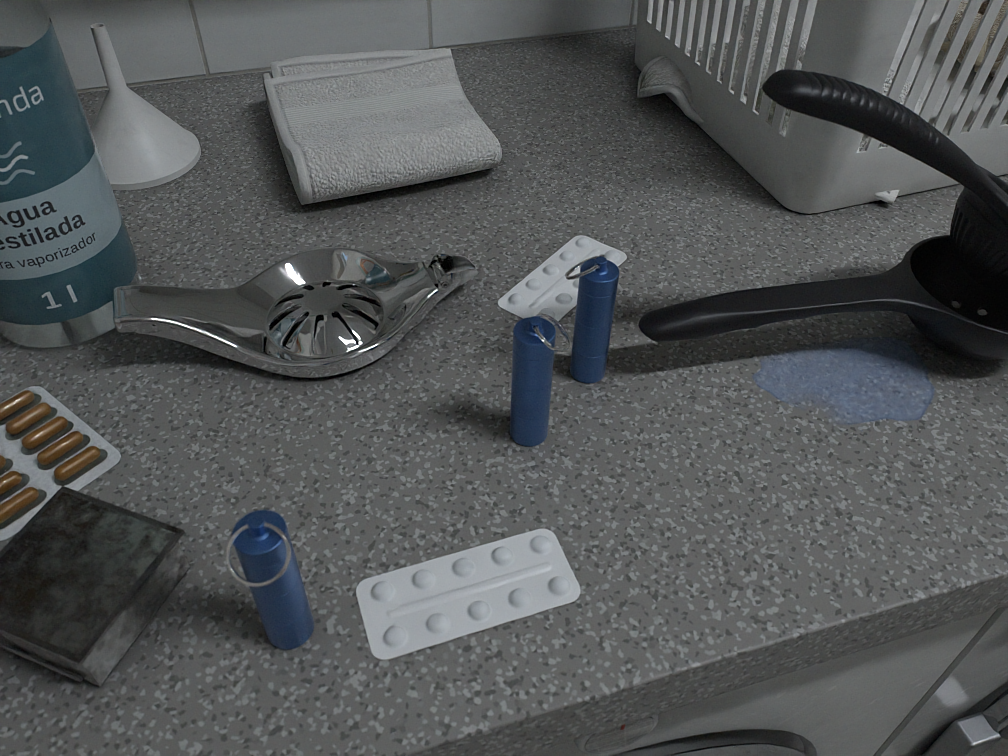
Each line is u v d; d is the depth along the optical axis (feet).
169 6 2.257
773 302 1.462
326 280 1.719
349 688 1.118
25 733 1.071
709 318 1.442
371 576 1.240
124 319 1.430
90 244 1.490
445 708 1.100
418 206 1.945
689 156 2.119
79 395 1.500
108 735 1.070
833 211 1.946
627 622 1.191
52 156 1.363
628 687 1.125
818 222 1.913
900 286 1.500
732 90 2.184
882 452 1.422
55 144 1.361
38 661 1.118
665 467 1.394
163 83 2.383
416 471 1.383
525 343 1.259
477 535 1.294
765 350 1.602
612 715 1.176
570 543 1.285
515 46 2.584
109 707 1.096
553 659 1.150
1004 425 1.469
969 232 1.435
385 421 1.462
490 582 1.231
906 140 1.234
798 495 1.355
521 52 2.553
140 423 1.454
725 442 1.435
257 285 1.663
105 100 1.959
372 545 1.279
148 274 1.753
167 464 1.389
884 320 1.669
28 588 1.108
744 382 1.540
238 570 1.246
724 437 1.443
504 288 1.730
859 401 1.507
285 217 1.908
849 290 1.488
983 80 1.796
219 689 1.115
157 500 1.336
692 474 1.384
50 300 1.498
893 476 1.385
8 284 1.461
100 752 1.055
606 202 1.964
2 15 2.156
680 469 1.391
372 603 1.207
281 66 2.142
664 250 1.830
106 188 1.514
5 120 1.281
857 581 1.242
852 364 1.577
